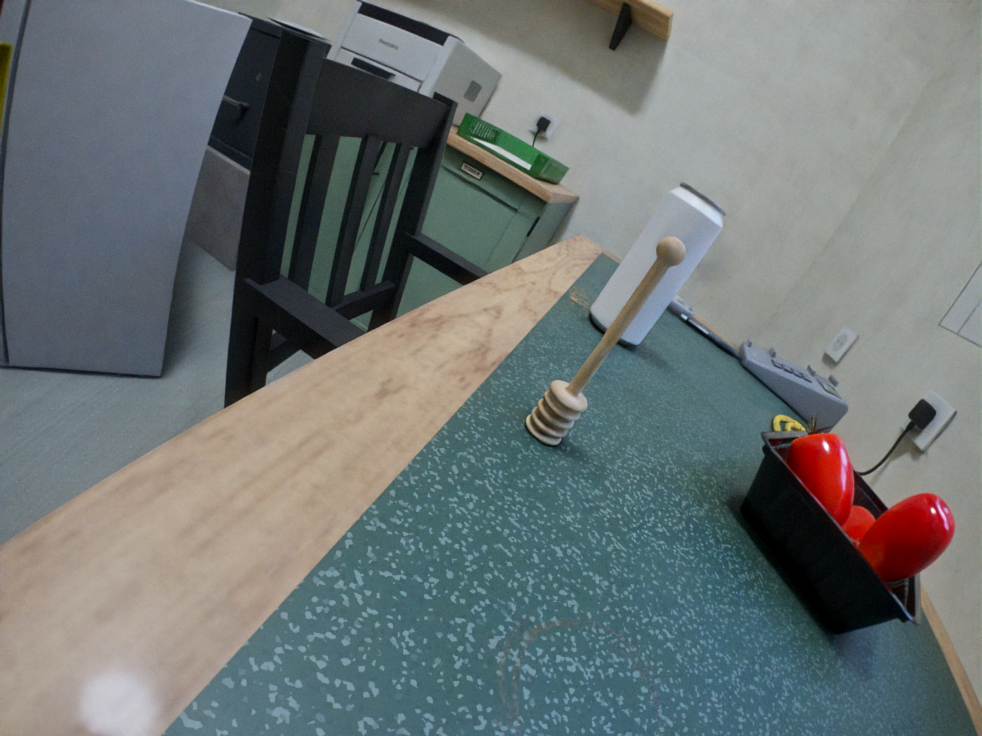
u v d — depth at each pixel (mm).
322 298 1417
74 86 520
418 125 558
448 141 1106
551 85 1379
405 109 506
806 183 1225
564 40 1306
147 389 974
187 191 773
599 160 1427
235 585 100
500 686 113
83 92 537
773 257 1348
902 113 1009
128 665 70
